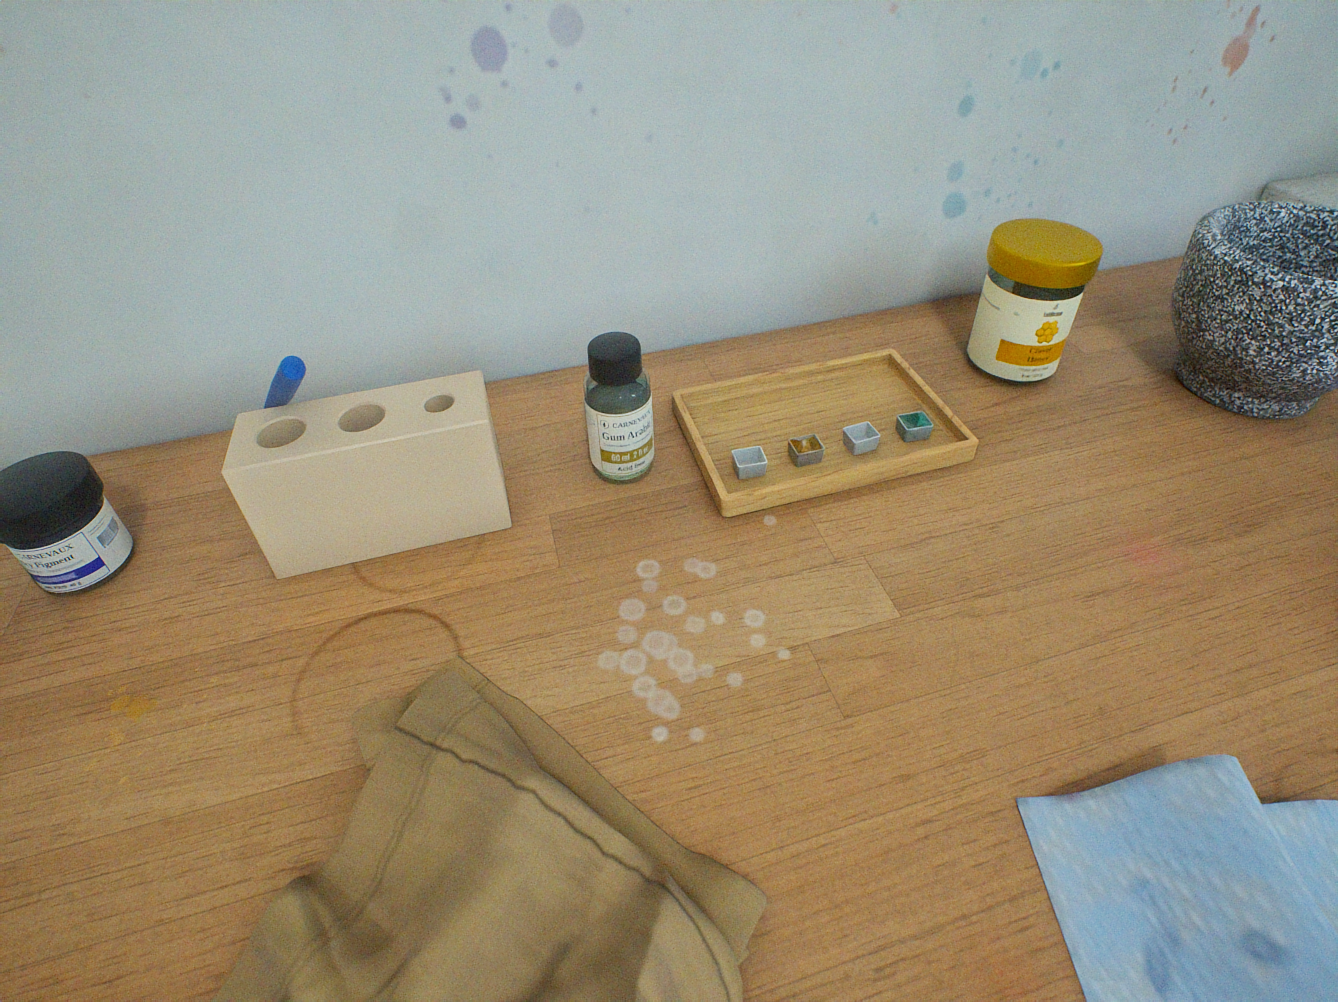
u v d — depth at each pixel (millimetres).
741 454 442
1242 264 423
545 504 431
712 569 390
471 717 301
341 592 386
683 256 515
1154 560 386
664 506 426
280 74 388
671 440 471
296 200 426
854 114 488
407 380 513
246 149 404
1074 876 271
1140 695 328
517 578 389
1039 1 477
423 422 370
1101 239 611
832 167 506
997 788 299
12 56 355
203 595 387
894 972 253
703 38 434
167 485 453
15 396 448
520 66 417
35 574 378
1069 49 502
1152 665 339
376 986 248
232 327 459
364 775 311
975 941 259
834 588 378
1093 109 535
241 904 276
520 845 264
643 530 413
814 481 419
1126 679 334
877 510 419
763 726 322
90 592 391
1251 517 407
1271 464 438
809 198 515
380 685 344
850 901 270
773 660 347
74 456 384
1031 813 289
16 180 384
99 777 314
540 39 412
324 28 382
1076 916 263
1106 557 388
